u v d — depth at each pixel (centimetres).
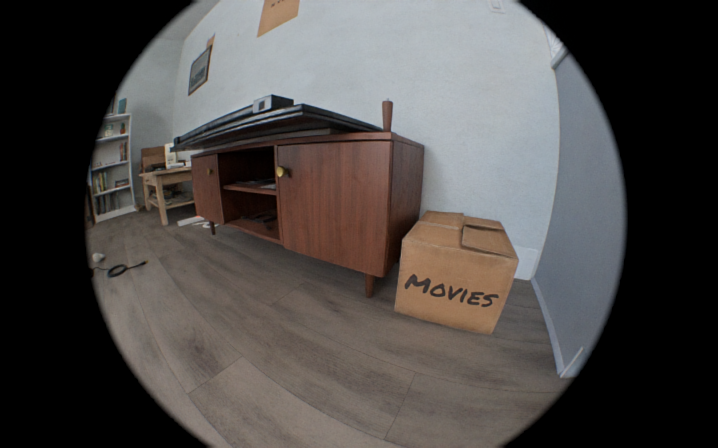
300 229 65.9
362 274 81.6
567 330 33.0
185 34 160.1
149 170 140.6
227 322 51.0
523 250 69.7
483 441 19.5
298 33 93.8
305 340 48.8
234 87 130.0
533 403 23.1
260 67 113.1
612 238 22.9
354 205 54.3
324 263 89.5
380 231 52.5
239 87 127.1
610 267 22.0
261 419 26.3
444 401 31.0
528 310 53.6
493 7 46.9
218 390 30.0
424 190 86.4
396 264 89.6
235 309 57.0
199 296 59.7
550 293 50.6
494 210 74.1
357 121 53.5
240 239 111.0
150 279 62.0
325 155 54.8
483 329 48.0
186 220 131.3
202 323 48.3
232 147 74.8
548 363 31.8
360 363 42.6
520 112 59.5
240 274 76.7
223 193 89.2
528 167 63.5
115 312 37.5
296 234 67.3
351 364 42.2
